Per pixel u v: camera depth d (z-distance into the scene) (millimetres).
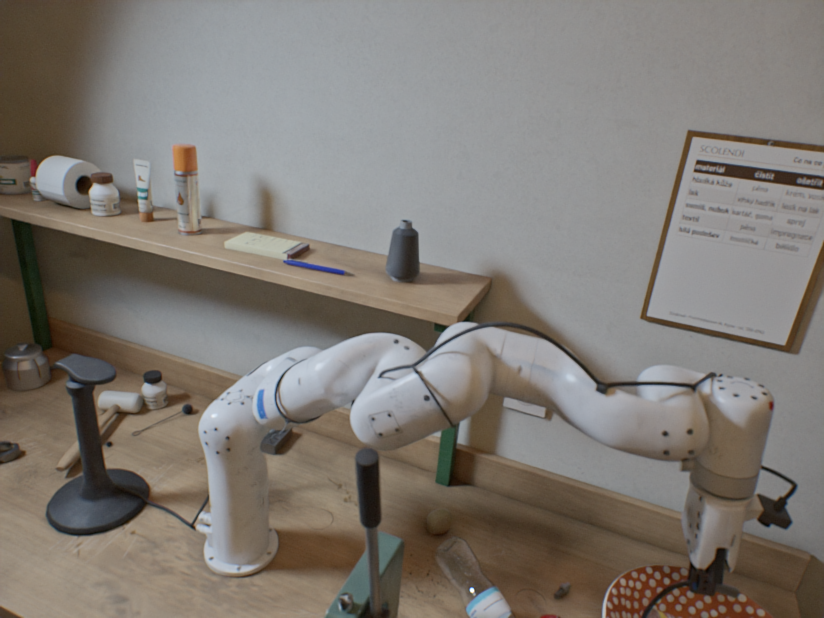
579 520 1210
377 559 690
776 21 837
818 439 1006
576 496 1192
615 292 1050
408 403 733
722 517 741
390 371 774
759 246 934
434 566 1075
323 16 1079
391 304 990
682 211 958
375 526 647
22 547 1043
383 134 1112
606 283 1050
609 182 991
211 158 1277
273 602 982
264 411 890
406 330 1240
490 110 1024
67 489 1150
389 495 1232
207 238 1192
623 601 943
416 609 991
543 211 1049
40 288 1587
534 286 1102
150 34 1229
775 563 1083
